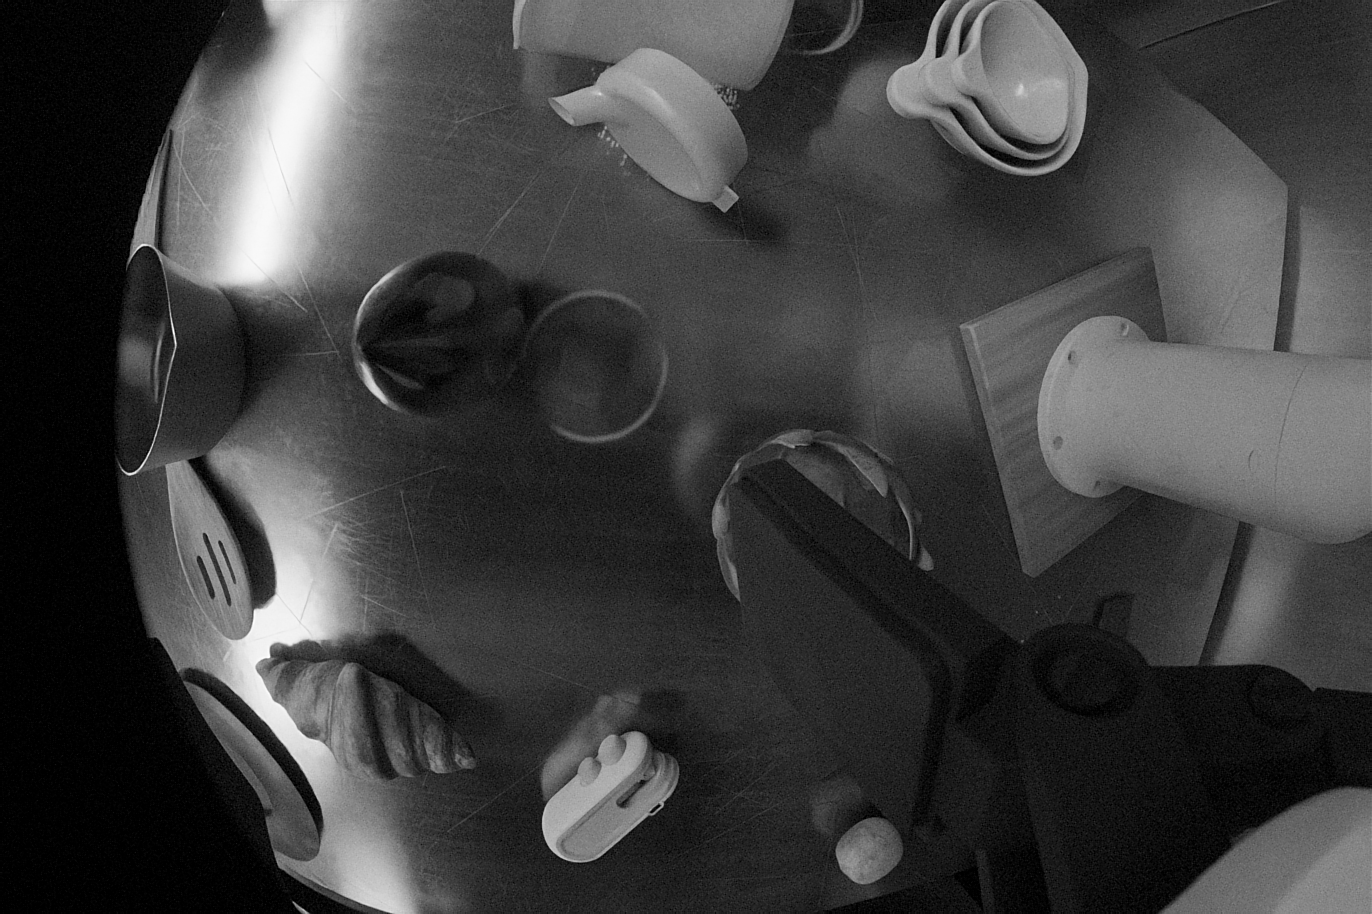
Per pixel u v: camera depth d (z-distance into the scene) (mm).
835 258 298
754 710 313
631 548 270
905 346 325
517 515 242
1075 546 396
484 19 198
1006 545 383
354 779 201
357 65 171
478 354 159
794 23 267
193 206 129
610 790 243
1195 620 531
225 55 110
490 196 217
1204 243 448
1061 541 388
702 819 306
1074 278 364
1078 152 367
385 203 194
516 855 251
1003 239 346
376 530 209
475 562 234
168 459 100
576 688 263
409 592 219
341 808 194
